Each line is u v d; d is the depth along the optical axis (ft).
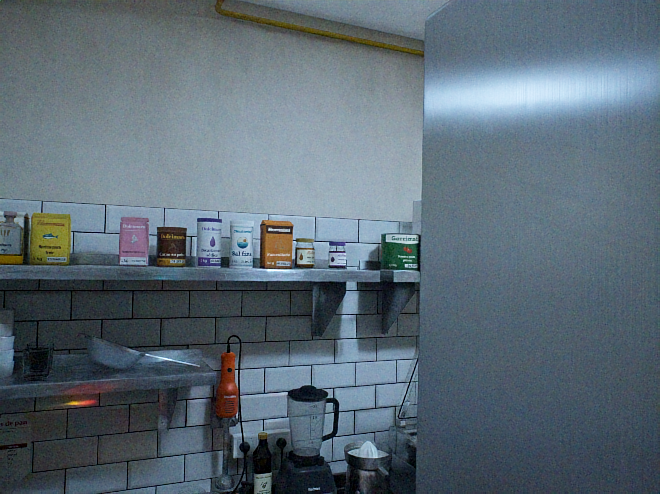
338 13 7.316
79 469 6.185
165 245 6.031
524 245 0.780
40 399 6.033
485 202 0.861
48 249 5.500
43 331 6.052
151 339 6.511
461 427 0.899
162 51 6.624
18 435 5.936
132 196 6.466
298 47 7.334
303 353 7.284
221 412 6.542
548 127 0.745
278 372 7.141
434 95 1.002
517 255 0.792
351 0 6.943
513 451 0.787
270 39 7.177
